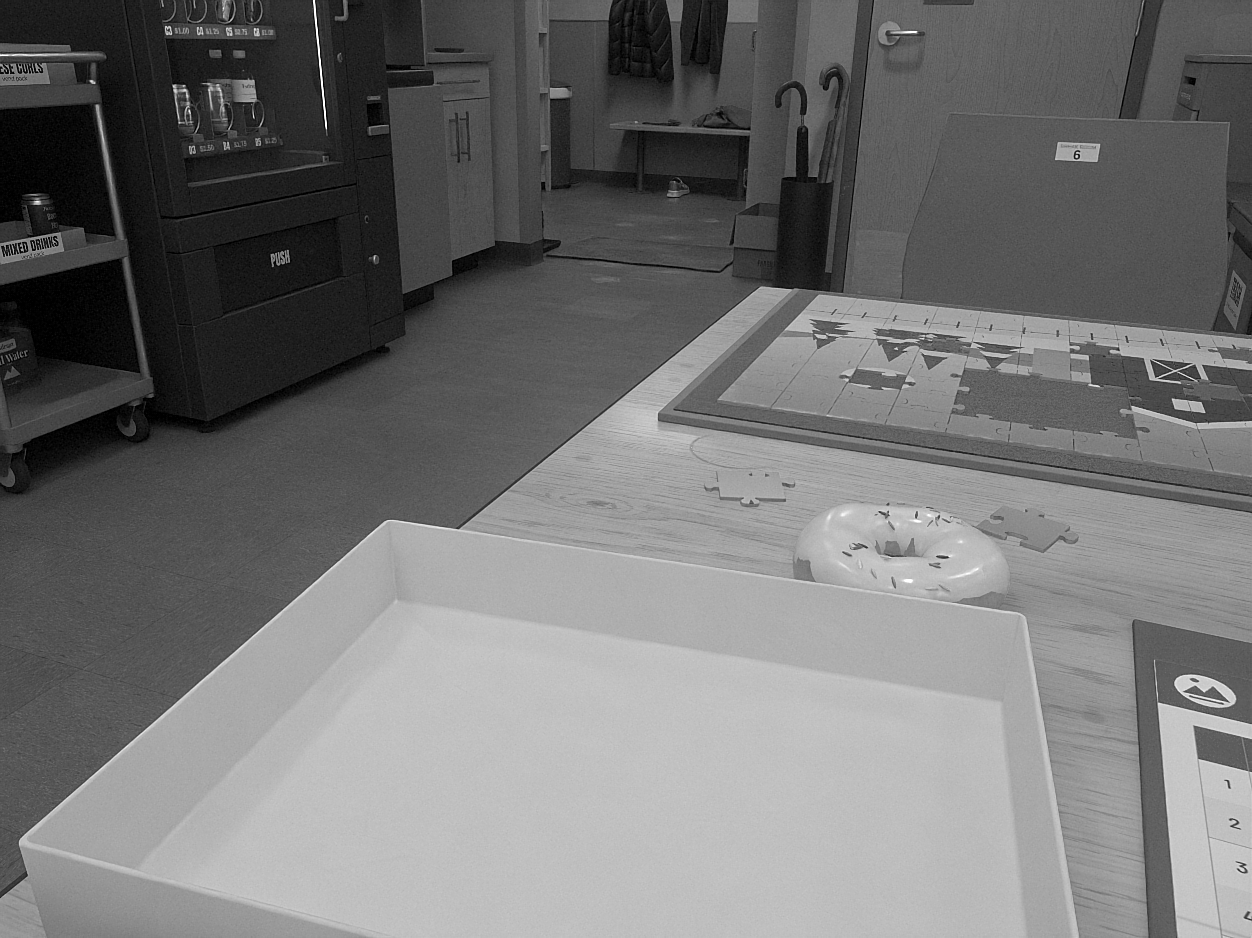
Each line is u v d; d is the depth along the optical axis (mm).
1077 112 3548
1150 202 1251
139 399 2484
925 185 3823
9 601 1825
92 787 266
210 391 2531
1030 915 271
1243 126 2941
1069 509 527
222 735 319
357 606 394
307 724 348
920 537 436
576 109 7012
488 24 4233
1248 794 320
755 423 620
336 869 288
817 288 3927
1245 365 741
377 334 3162
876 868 292
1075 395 677
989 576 401
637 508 518
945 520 437
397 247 3186
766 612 379
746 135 6325
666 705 362
